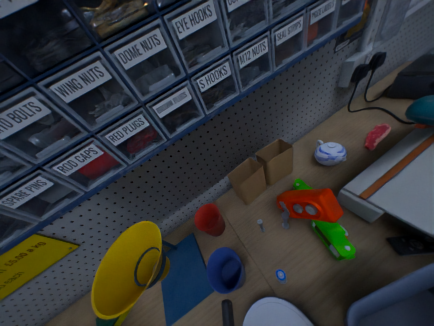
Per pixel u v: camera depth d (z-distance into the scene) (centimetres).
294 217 36.7
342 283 28.9
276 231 39.9
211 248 43.6
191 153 39.9
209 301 35.2
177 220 52.1
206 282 37.5
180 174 41.9
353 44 46.5
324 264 31.8
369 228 32.9
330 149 43.0
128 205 39.3
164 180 40.5
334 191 41.1
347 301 27.2
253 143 49.3
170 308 36.7
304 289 30.4
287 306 26.7
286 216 34.6
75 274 43.5
